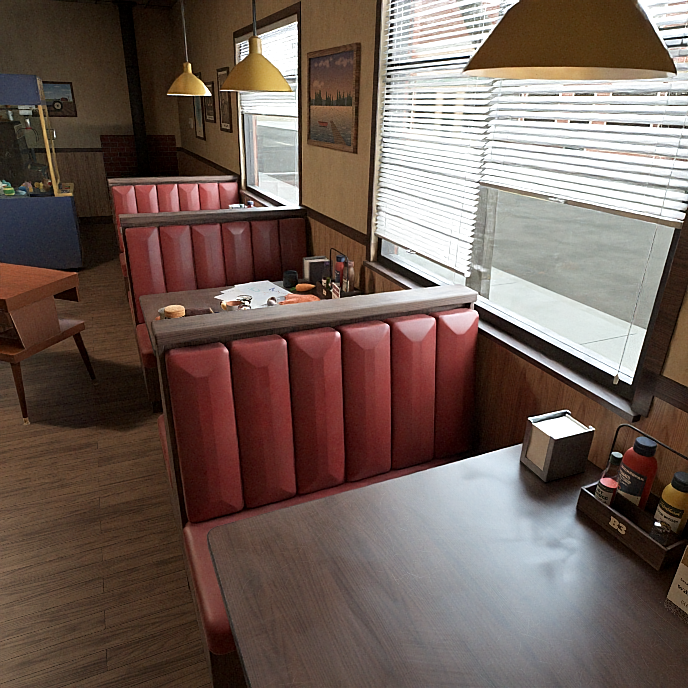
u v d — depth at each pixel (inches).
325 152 122.70
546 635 40.96
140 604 76.91
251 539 49.35
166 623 74.20
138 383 137.48
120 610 75.90
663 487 55.21
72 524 91.10
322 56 115.39
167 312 86.36
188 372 61.44
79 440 113.74
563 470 58.02
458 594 44.28
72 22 273.04
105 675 67.17
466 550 48.76
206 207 195.13
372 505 54.00
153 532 89.93
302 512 52.82
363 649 39.56
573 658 39.26
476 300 78.20
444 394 77.79
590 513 52.96
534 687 37.20
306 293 114.66
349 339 69.22
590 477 58.99
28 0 262.64
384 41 93.57
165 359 62.00
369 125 101.68
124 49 273.87
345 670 38.03
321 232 132.15
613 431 60.03
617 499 53.35
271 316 66.77
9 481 100.91
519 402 73.93
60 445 111.91
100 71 286.01
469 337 76.72
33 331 115.58
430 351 74.78
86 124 292.80
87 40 278.48
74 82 283.24
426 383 75.72
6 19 262.05
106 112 294.43
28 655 69.29
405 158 92.82
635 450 51.30
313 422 69.80
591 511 52.81
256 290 115.50
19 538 87.84
